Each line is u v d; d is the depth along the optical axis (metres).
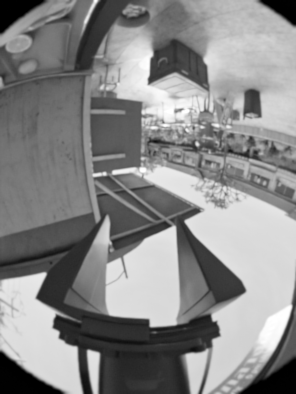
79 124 0.461
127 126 0.608
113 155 0.620
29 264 0.454
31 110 0.289
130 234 0.920
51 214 0.515
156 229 0.997
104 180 2.034
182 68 0.754
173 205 1.403
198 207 1.365
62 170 0.492
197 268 0.060
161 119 6.269
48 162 0.435
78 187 0.571
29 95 0.246
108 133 0.565
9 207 0.344
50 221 0.520
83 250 0.064
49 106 0.337
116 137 0.599
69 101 0.384
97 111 0.480
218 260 0.060
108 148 0.597
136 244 0.961
